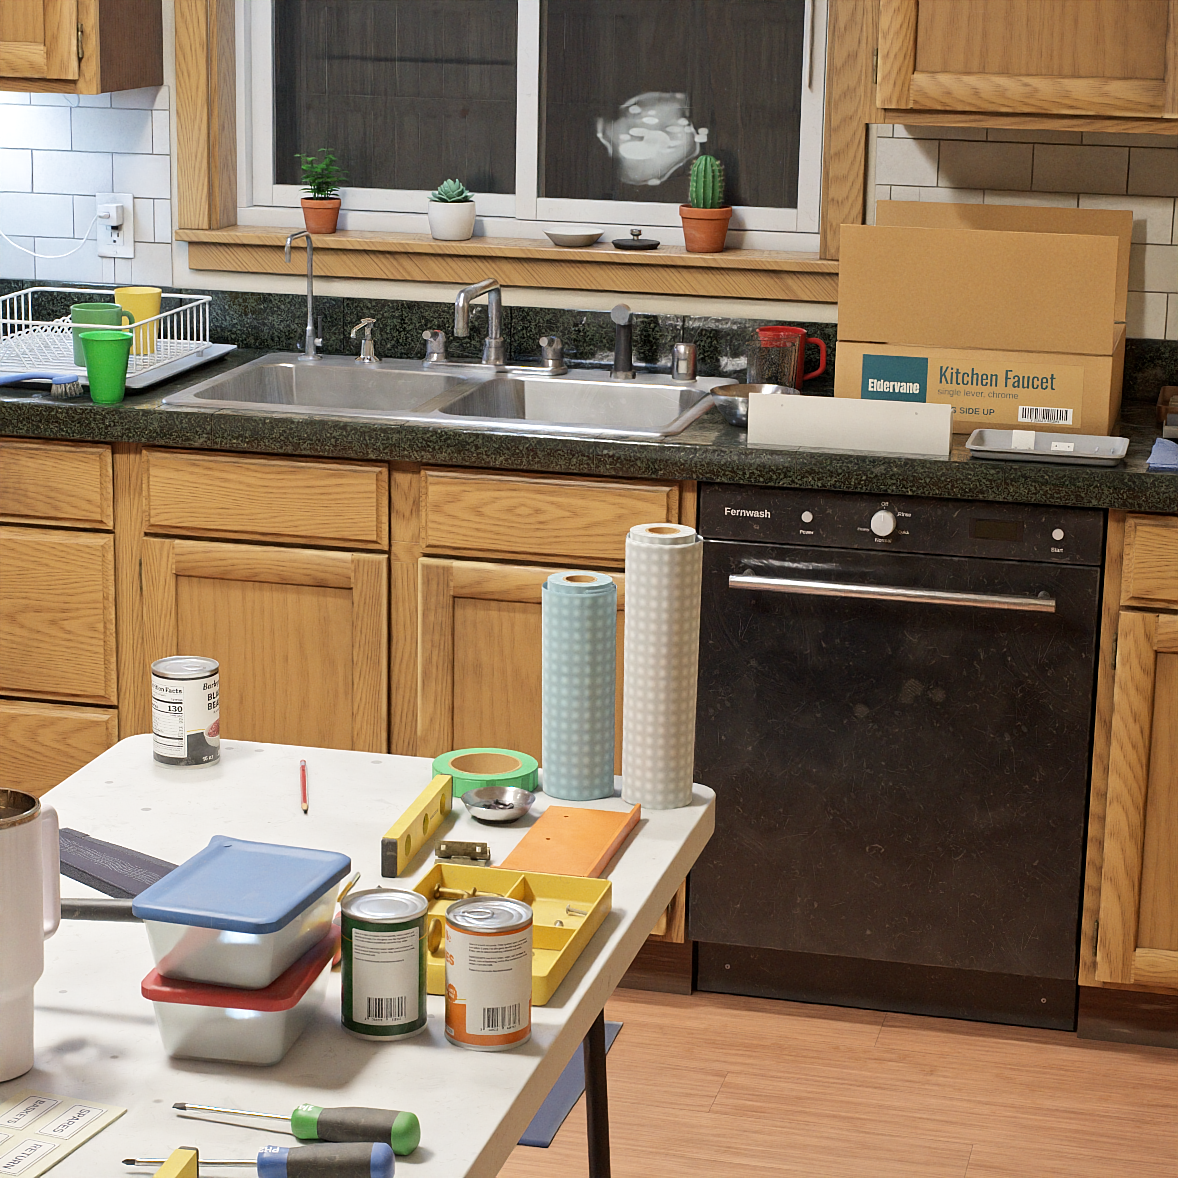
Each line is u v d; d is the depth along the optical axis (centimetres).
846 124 458.5
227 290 492.1
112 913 238.2
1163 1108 404.7
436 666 431.2
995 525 406.5
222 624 439.1
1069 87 418.4
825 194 463.6
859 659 416.6
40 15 455.7
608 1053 420.3
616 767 428.7
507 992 234.5
